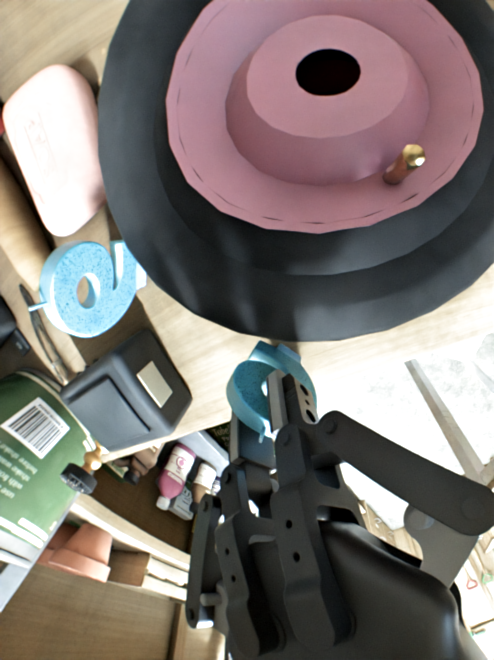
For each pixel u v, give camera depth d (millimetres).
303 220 73
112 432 82
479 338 1017
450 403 1549
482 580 1777
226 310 86
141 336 94
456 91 57
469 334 187
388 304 108
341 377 174
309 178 70
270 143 52
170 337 115
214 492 610
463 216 99
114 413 78
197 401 145
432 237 102
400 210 79
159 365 108
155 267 63
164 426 102
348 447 62
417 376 754
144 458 361
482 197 95
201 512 61
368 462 57
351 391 1273
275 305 93
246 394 89
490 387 978
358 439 63
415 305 113
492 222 99
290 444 69
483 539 1891
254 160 59
